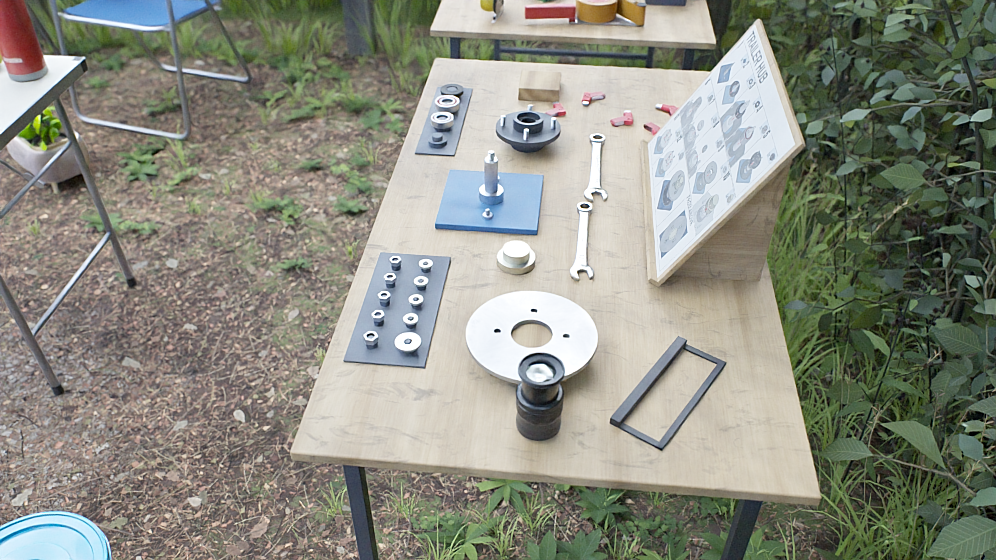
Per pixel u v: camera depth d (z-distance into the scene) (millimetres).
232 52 3715
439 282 1360
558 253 1427
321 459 1100
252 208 2782
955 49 1236
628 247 1441
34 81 2047
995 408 1316
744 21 3498
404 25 3672
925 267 2234
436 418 1143
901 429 1266
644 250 1435
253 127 3280
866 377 2168
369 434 1121
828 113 2473
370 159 3051
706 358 1230
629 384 1194
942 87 1842
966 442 1189
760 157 1240
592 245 1445
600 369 1216
